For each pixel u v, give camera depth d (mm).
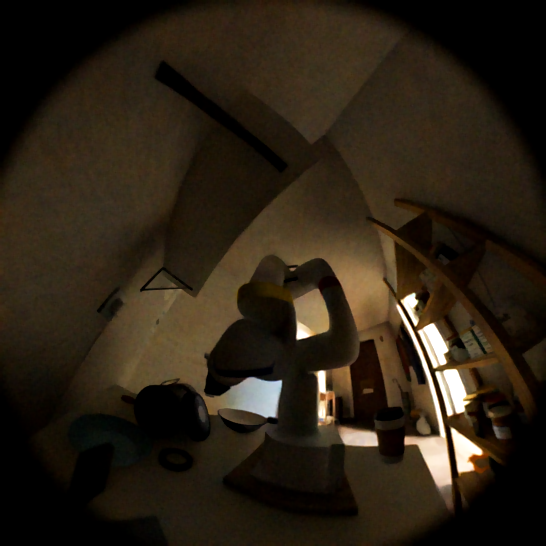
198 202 204
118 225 90
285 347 163
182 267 358
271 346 145
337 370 2626
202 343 1042
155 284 385
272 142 119
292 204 1032
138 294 272
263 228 1259
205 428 130
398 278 535
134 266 192
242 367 123
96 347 97
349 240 1185
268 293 203
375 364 1974
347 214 987
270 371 131
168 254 321
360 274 1489
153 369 578
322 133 443
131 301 240
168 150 78
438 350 521
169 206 192
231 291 1666
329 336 181
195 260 329
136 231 141
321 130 380
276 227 1234
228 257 1603
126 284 185
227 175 165
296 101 101
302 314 2393
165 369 655
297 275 304
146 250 212
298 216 1112
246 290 202
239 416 275
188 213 223
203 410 172
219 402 805
